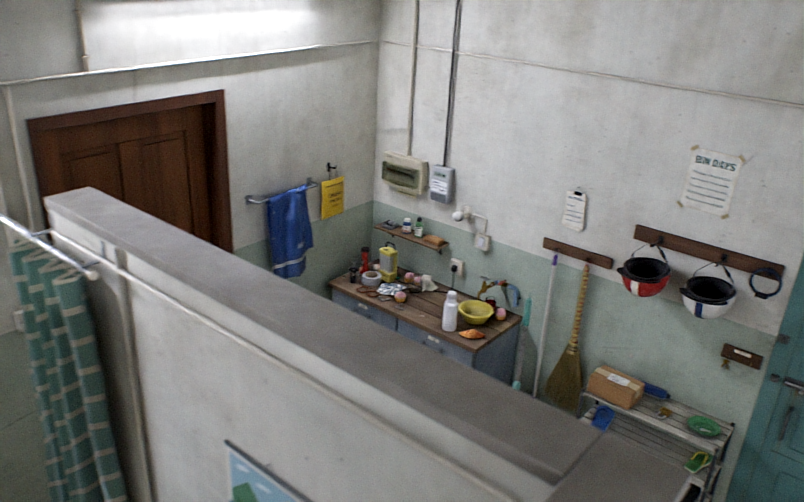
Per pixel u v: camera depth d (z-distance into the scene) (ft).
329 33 12.275
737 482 11.147
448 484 3.669
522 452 3.243
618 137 10.784
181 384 5.374
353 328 4.208
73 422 6.322
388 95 13.581
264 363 4.505
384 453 3.952
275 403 4.559
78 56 8.991
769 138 9.404
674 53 9.884
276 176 12.324
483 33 11.805
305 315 4.329
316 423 4.314
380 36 13.284
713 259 10.320
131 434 6.329
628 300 11.484
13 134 8.625
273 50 11.424
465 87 12.359
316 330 4.170
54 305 5.837
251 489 5.084
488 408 3.538
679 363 11.216
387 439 3.896
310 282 13.909
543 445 3.293
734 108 9.580
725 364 10.616
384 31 13.185
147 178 10.656
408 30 12.812
